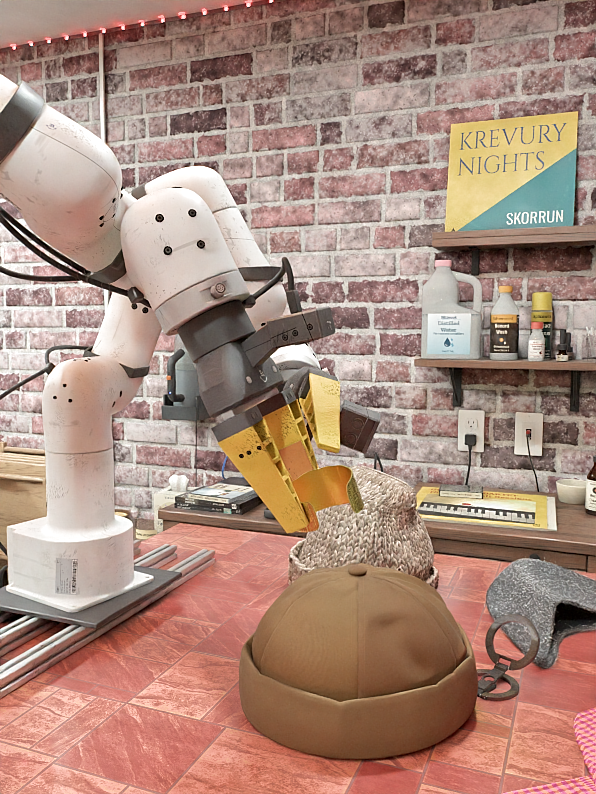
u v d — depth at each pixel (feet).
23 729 2.033
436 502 5.719
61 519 2.770
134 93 7.436
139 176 7.475
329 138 6.680
